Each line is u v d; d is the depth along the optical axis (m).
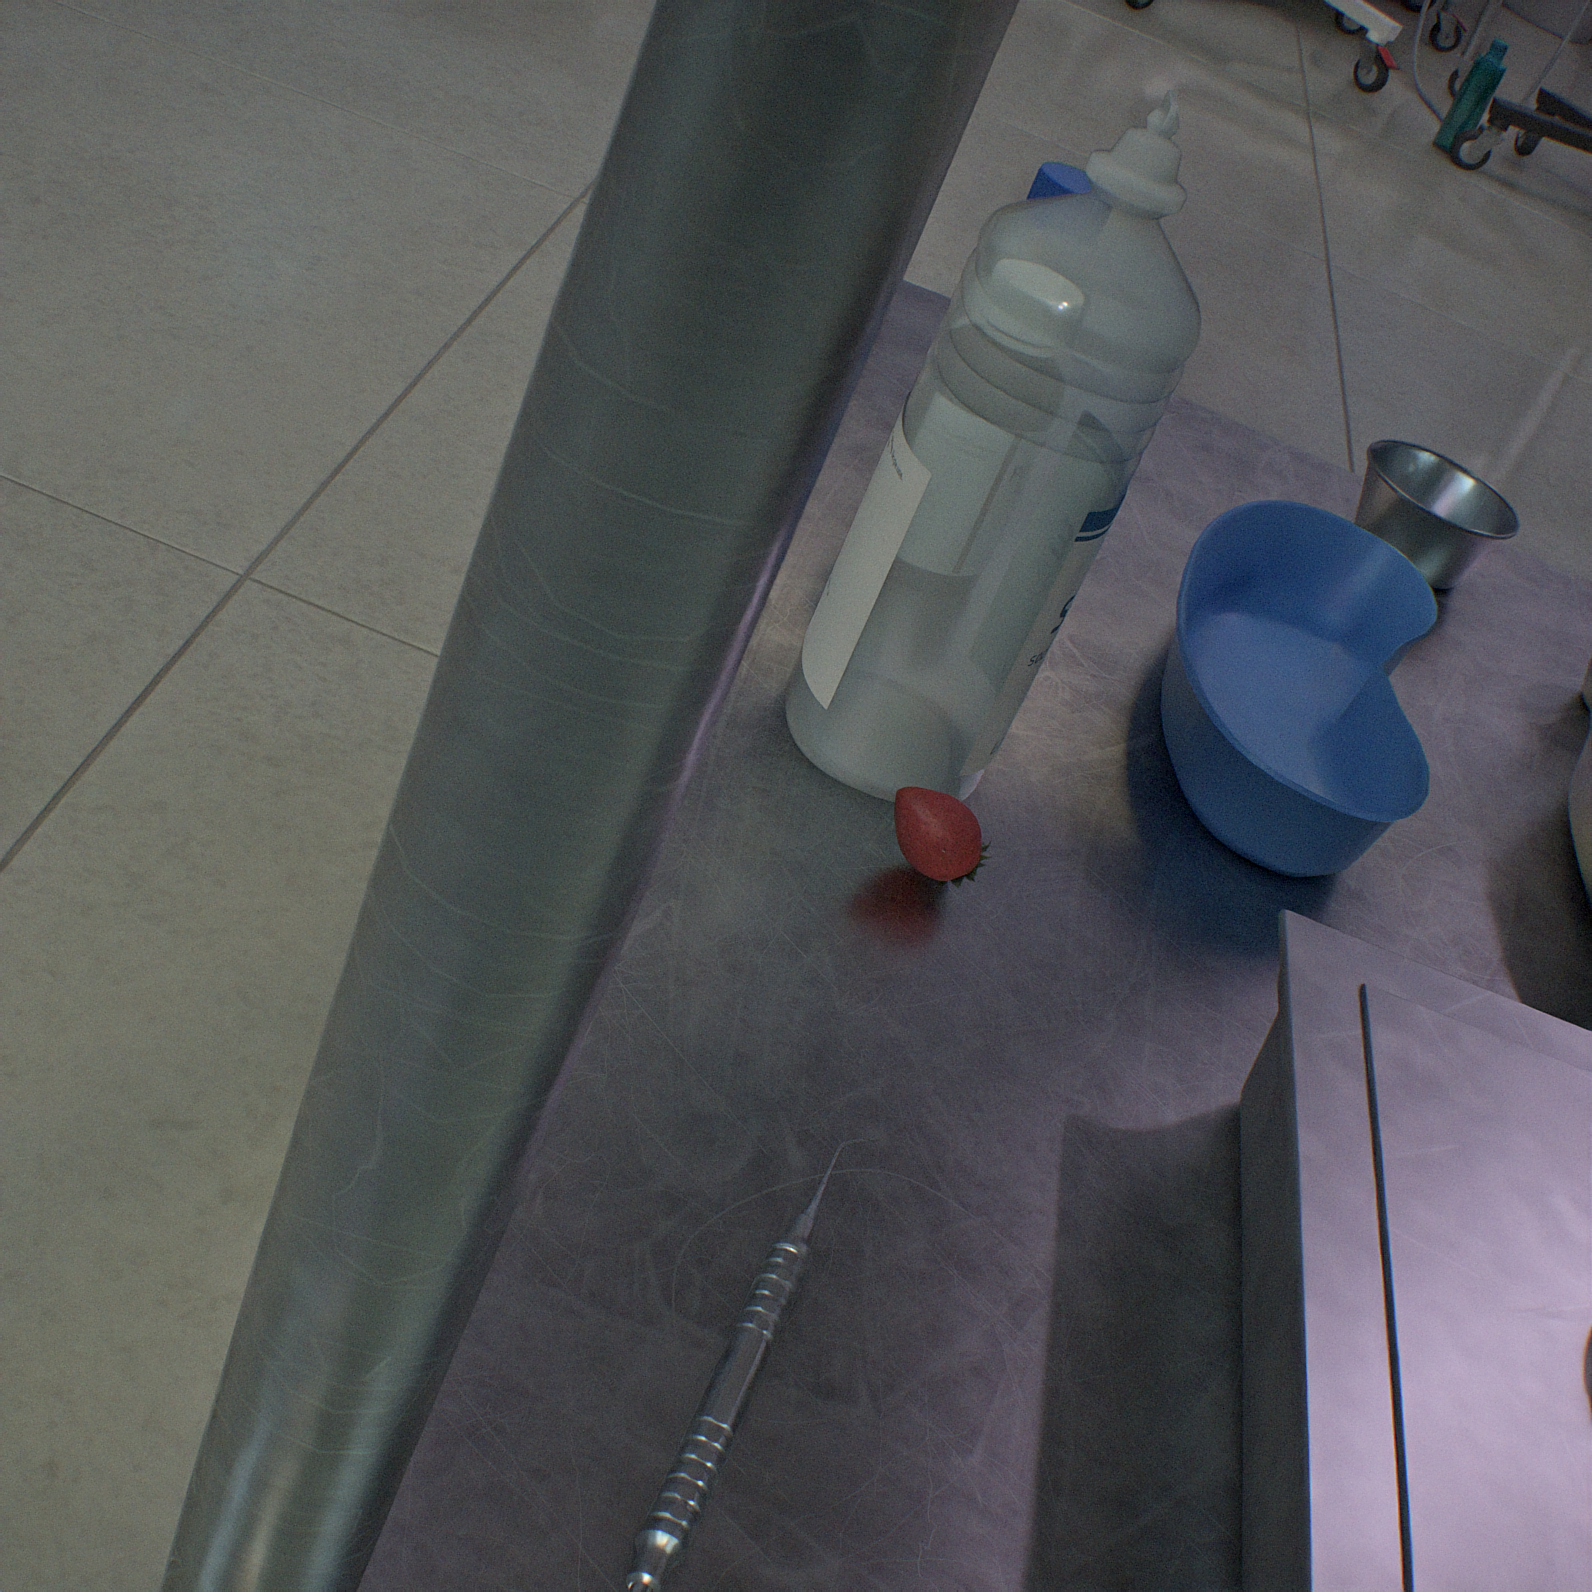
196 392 1.149
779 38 0.148
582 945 0.199
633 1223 0.460
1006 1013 0.559
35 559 0.984
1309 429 1.653
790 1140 0.496
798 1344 0.448
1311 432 1.649
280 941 0.844
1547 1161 0.497
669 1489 0.397
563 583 0.175
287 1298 0.230
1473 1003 0.543
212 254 1.282
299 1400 0.236
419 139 1.525
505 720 0.183
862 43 0.148
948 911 0.586
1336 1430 0.408
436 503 1.138
